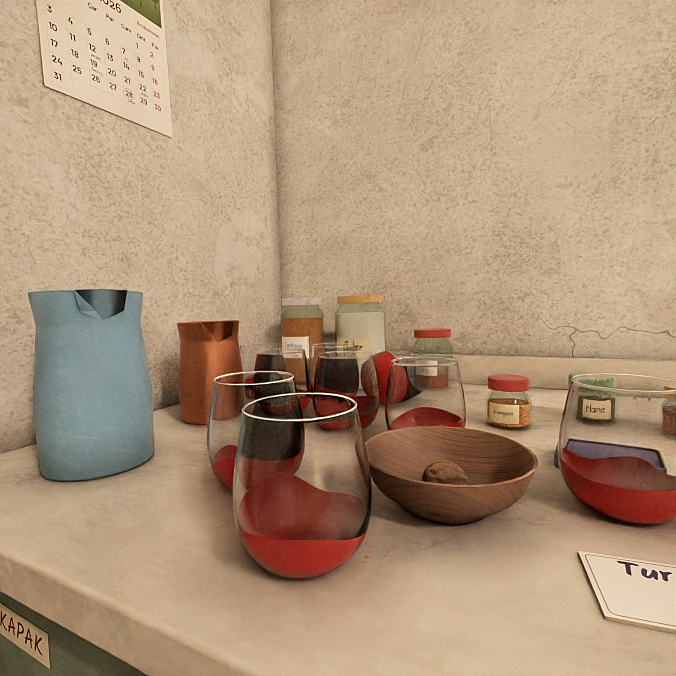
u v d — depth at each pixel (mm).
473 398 724
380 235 937
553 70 759
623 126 718
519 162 796
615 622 212
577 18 736
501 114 804
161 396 741
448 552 276
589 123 740
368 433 541
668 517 287
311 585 247
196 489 385
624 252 731
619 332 743
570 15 741
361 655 196
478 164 830
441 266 879
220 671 199
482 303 847
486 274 839
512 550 276
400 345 935
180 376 613
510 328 826
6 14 524
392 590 241
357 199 956
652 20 689
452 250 866
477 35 813
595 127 736
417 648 199
